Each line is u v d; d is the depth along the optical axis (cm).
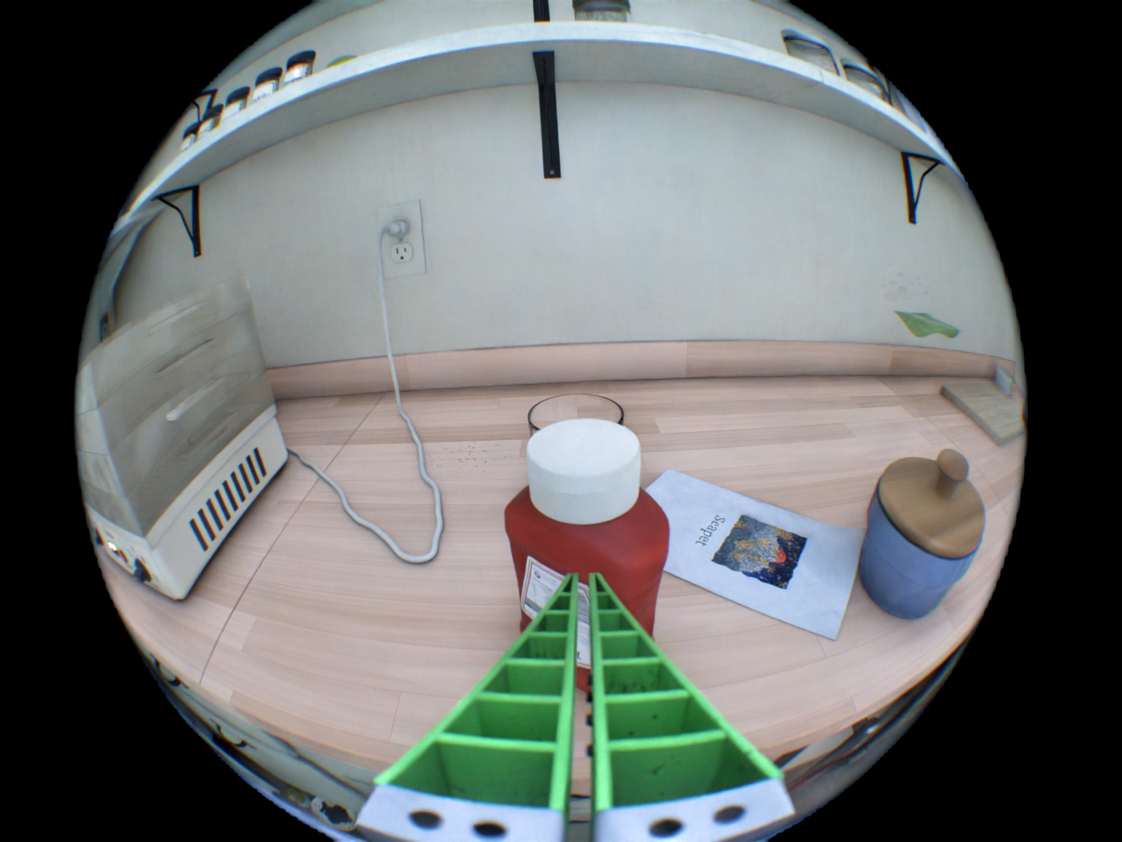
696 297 63.8
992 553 22.4
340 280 63.0
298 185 55.5
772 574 30.7
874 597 25.3
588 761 19.1
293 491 44.8
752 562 32.3
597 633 10.4
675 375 67.7
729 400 60.1
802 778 28.1
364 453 52.2
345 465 49.7
